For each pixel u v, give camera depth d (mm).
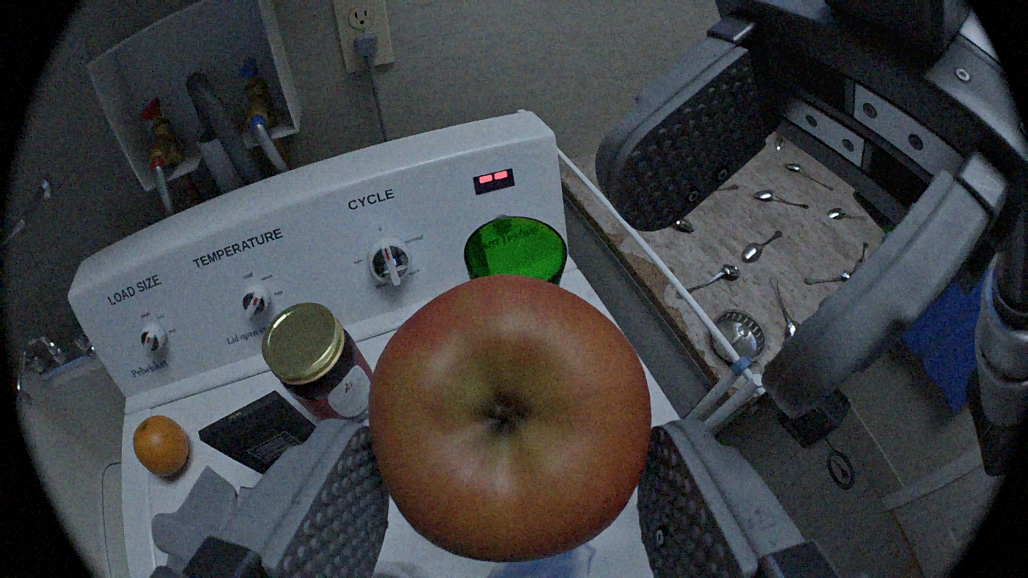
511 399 76
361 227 421
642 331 614
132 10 255
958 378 646
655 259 402
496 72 574
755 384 301
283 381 285
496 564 293
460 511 62
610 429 69
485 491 64
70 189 338
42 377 380
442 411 70
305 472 62
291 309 315
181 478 308
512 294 80
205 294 372
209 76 379
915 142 54
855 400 1121
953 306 650
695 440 73
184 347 380
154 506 277
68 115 274
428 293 486
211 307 380
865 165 77
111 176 378
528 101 636
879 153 73
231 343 406
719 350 466
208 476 313
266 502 53
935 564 646
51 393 392
